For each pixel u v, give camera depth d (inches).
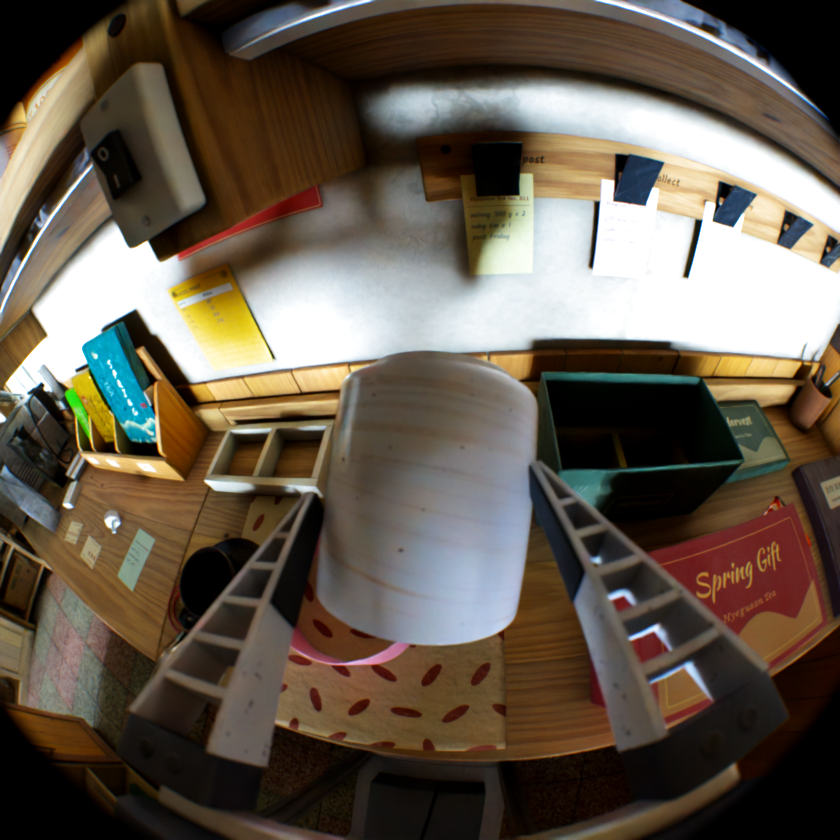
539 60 4.82
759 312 10.18
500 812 15.18
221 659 2.11
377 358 16.47
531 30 2.89
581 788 17.00
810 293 7.63
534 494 3.60
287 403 17.76
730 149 5.10
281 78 3.24
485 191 9.04
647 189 7.39
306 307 14.26
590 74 5.22
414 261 12.25
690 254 9.51
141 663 33.29
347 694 9.16
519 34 3.19
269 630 2.24
